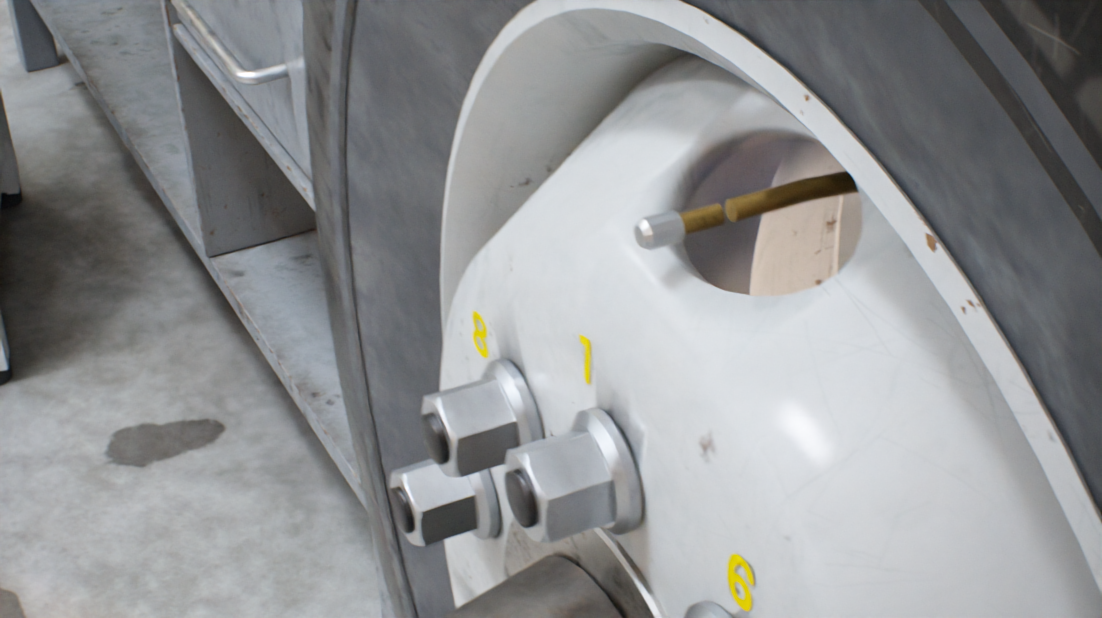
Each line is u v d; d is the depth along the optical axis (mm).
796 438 609
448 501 832
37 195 2563
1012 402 539
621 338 672
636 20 703
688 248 979
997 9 464
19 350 2242
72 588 1874
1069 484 526
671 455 648
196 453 2054
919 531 588
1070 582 574
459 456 753
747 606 623
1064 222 468
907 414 601
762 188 967
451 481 837
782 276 1064
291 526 1940
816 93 600
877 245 631
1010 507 583
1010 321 531
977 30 475
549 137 894
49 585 1880
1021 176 481
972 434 592
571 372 714
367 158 1002
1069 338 487
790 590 603
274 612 1831
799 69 604
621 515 682
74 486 2014
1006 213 495
